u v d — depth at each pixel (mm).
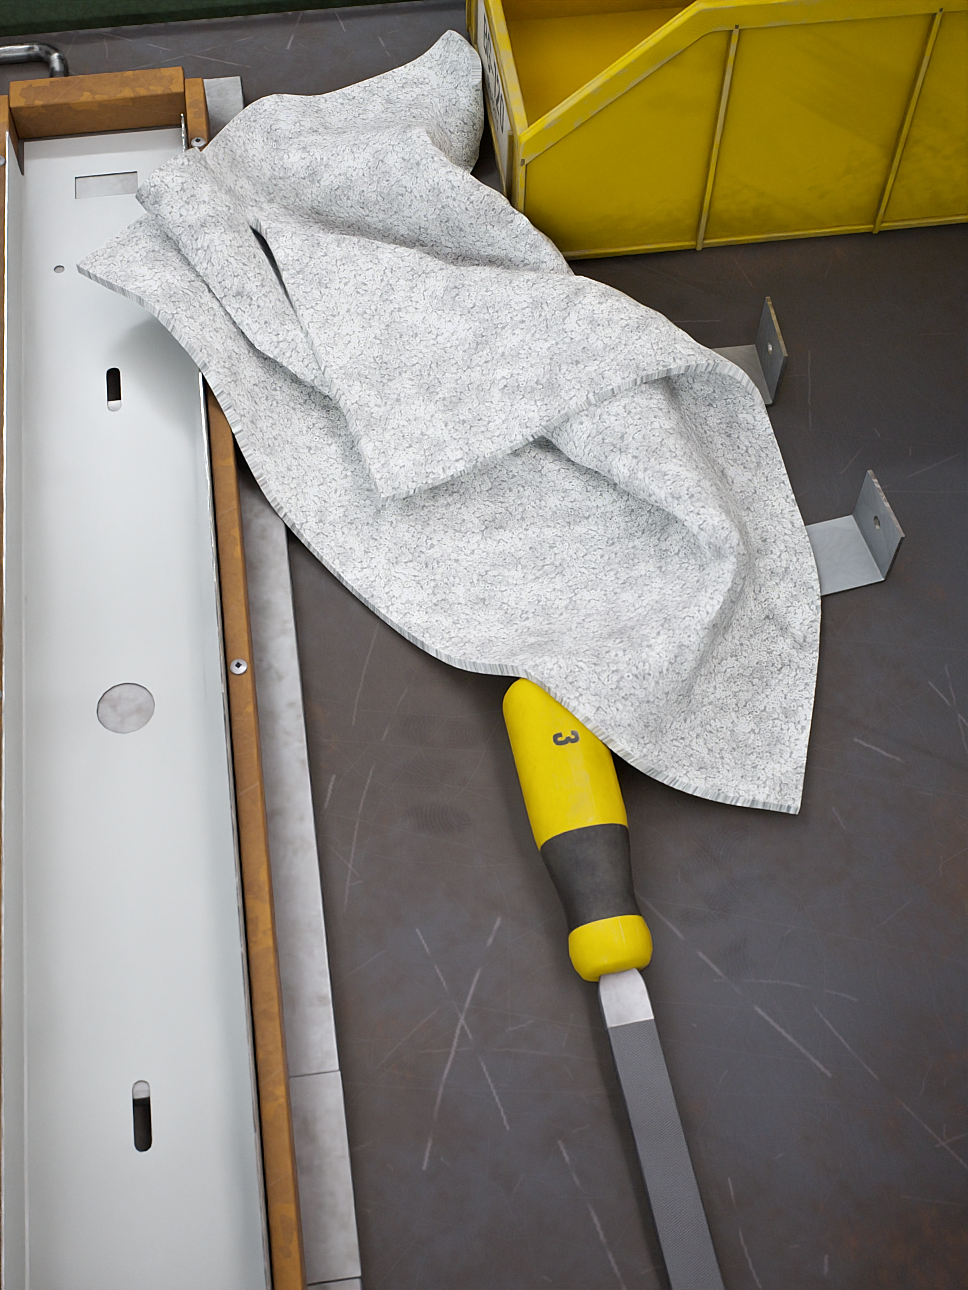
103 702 569
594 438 596
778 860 552
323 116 717
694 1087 513
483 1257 486
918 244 694
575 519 614
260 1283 474
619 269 684
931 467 635
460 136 703
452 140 704
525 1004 525
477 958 533
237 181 681
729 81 609
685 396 629
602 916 515
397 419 614
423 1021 522
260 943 507
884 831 557
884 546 599
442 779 565
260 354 638
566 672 544
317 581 605
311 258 640
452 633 585
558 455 618
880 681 587
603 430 595
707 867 550
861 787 566
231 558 578
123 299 661
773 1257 487
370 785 564
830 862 551
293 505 609
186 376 641
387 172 651
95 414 631
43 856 539
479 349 624
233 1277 474
